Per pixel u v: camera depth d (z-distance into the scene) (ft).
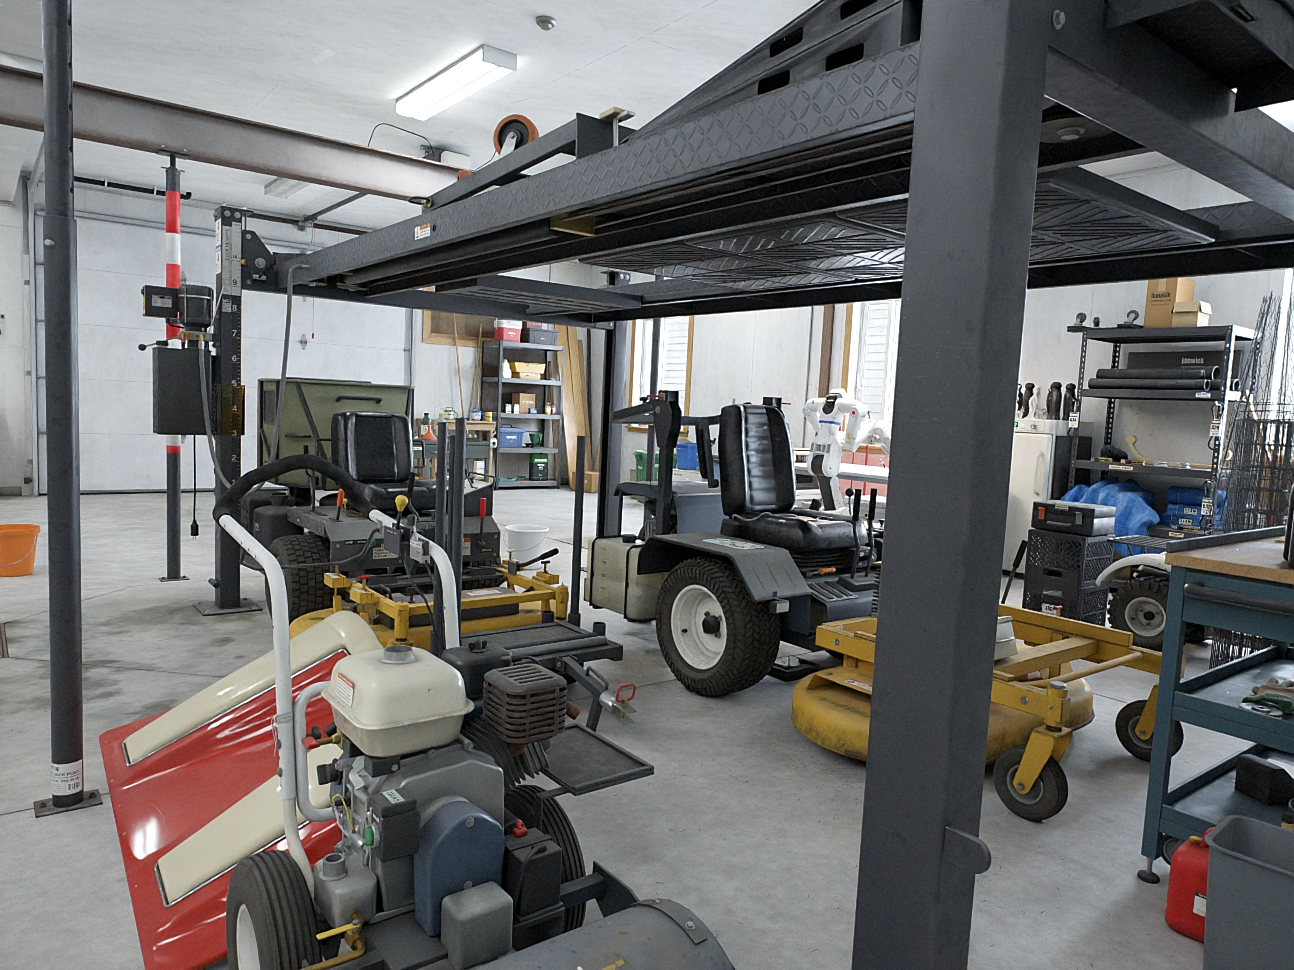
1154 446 20.890
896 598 3.894
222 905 5.990
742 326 31.918
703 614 11.797
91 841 7.148
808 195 7.438
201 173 25.907
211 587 16.293
